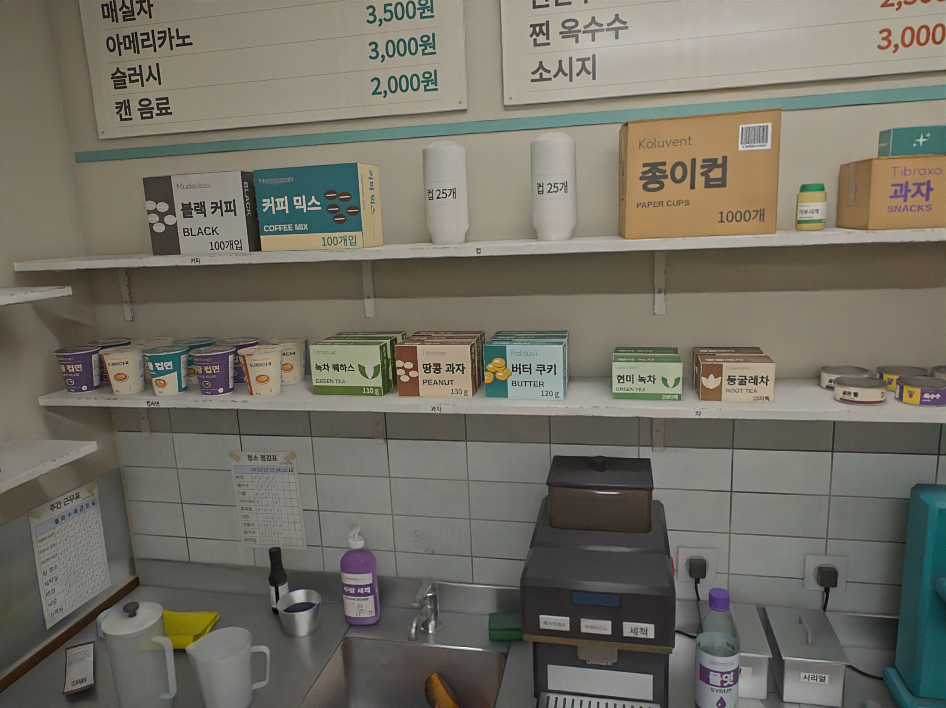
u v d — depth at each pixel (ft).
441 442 5.327
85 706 4.658
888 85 4.192
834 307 4.518
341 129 4.993
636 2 4.358
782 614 4.773
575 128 4.639
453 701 4.890
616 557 3.988
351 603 5.410
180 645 5.190
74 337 5.559
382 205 5.044
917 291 4.391
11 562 4.979
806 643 4.447
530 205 4.810
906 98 4.174
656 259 4.675
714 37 4.303
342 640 5.294
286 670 4.939
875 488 4.692
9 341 4.969
